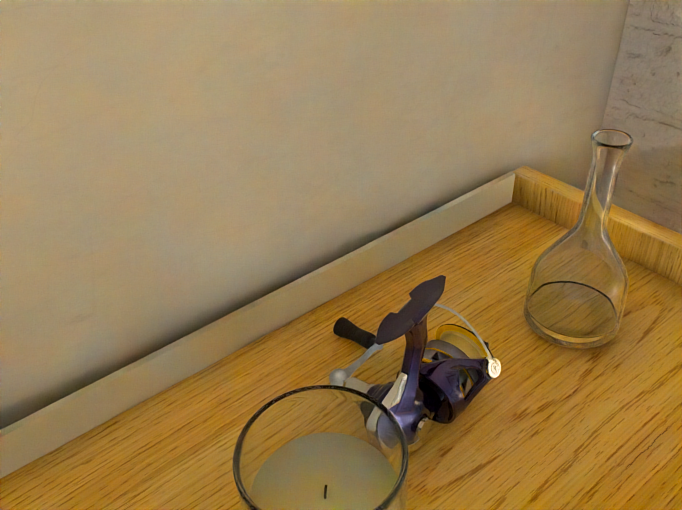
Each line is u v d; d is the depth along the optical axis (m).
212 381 0.446
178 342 0.436
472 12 0.492
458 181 0.583
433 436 0.400
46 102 0.328
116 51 0.338
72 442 0.409
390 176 0.521
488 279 0.520
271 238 0.471
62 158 0.347
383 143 0.498
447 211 0.556
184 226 0.417
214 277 0.454
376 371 0.446
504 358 0.450
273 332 0.482
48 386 0.409
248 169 0.428
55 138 0.339
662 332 0.462
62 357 0.405
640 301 0.490
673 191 0.666
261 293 0.491
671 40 0.605
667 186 0.669
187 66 0.367
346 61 0.438
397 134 0.503
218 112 0.394
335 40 0.424
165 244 0.414
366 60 0.448
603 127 0.701
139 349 0.441
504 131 0.592
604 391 0.422
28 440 0.392
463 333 0.404
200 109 0.385
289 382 0.441
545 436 0.395
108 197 0.374
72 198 0.361
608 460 0.380
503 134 0.593
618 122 0.685
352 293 0.515
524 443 0.392
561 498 0.361
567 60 0.602
